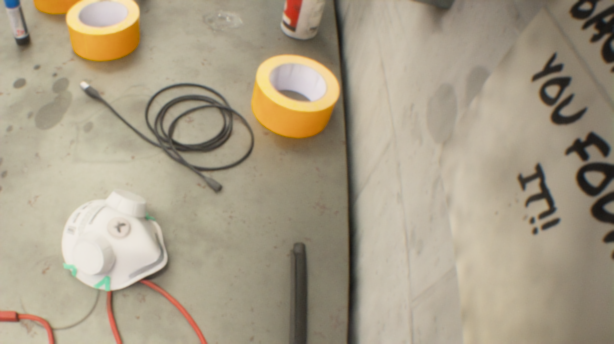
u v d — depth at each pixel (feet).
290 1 2.142
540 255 0.651
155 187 1.765
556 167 0.643
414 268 1.167
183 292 1.531
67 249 1.530
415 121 1.306
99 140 1.896
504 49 0.840
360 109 1.954
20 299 1.512
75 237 1.503
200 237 1.646
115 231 1.445
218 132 1.920
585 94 0.606
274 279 1.555
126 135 1.910
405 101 1.409
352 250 1.776
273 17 2.401
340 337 1.437
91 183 1.775
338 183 1.778
